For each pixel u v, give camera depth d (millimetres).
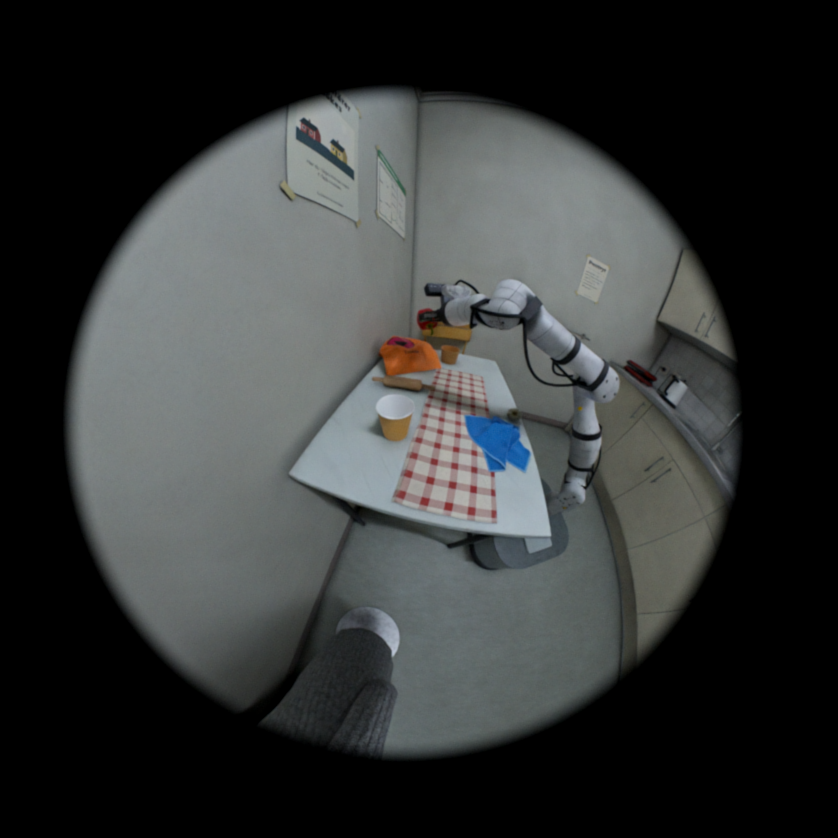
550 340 236
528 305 217
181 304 83
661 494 331
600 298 612
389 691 91
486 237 672
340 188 189
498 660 306
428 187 505
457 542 654
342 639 258
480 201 506
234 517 208
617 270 413
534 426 1502
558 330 221
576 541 682
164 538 79
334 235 269
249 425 240
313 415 426
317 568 516
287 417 333
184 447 128
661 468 372
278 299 225
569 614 376
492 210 528
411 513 289
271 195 97
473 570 679
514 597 538
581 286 633
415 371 680
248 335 197
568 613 383
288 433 344
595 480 954
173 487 108
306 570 441
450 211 604
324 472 343
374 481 335
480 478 339
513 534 250
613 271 436
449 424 460
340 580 634
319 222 212
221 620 111
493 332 1126
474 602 555
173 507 103
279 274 202
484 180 390
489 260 776
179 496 115
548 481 1043
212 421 169
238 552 204
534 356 1134
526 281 786
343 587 609
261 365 240
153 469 83
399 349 645
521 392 1399
